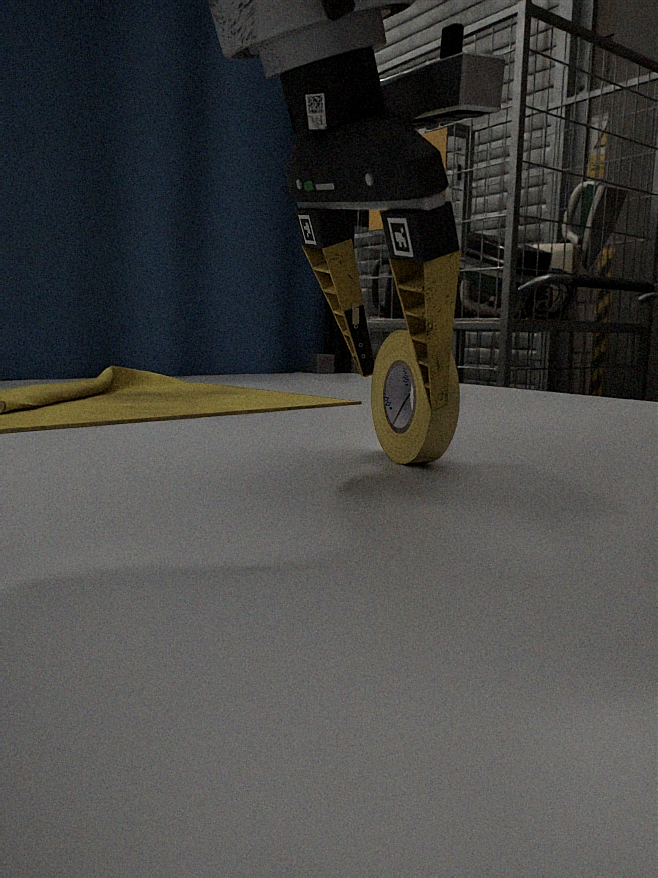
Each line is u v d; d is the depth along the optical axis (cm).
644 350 217.0
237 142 119.9
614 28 242.6
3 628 18.5
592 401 85.7
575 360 286.1
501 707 15.1
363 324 44.5
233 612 19.8
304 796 12.1
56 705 14.8
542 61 279.9
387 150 30.9
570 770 12.9
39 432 52.6
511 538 27.5
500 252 187.8
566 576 23.3
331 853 10.8
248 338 125.6
